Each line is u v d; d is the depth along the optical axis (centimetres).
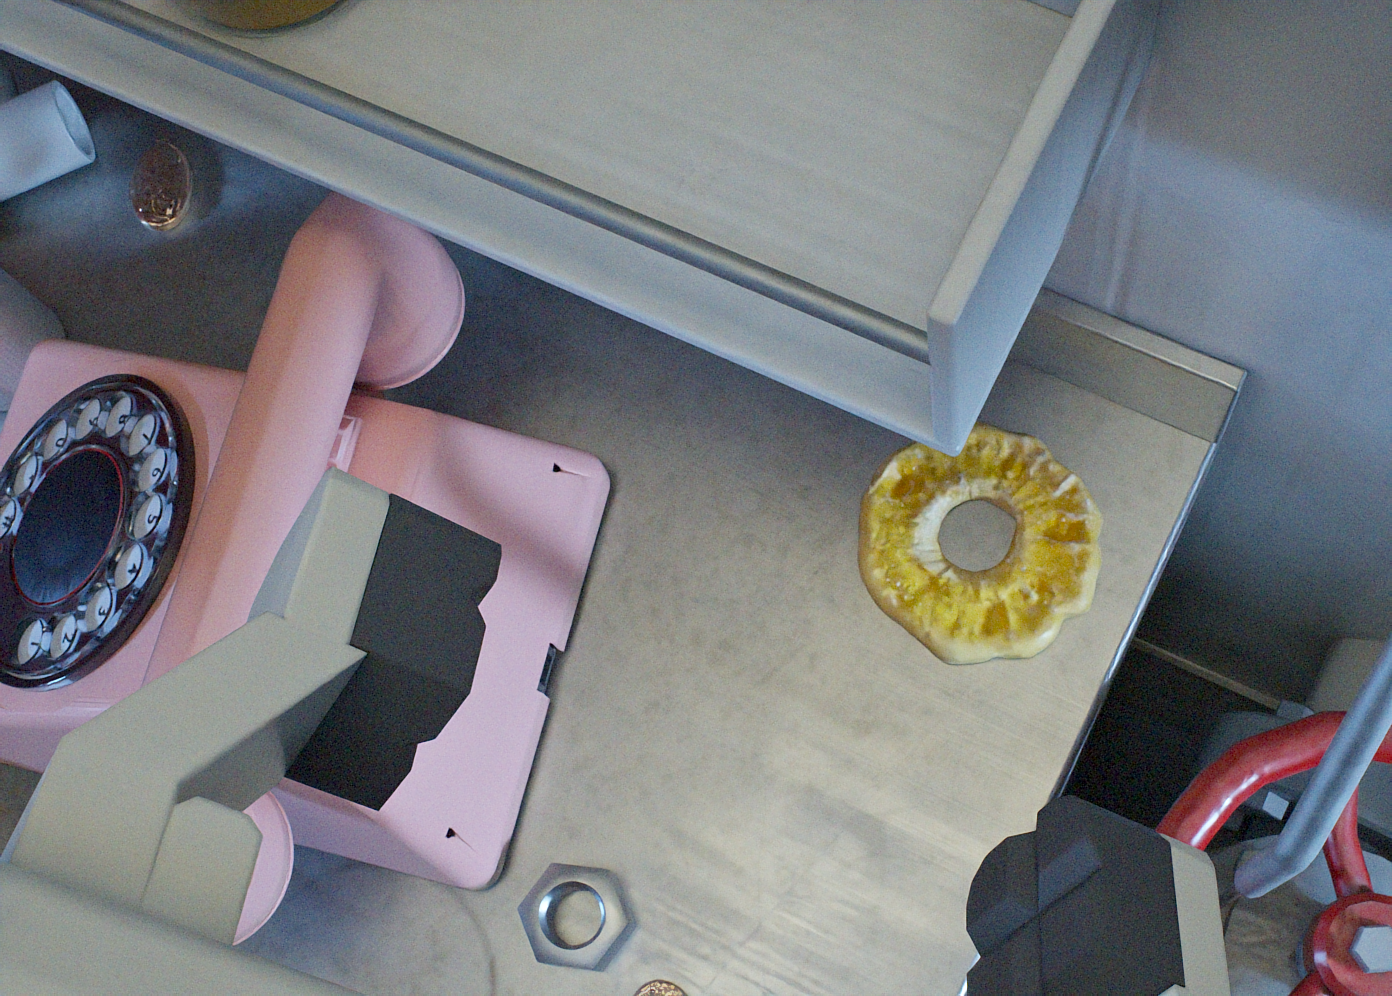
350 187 43.3
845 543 60.5
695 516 61.4
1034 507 59.0
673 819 58.6
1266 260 48.4
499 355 64.0
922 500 59.5
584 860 58.6
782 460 61.6
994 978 16.2
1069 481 59.0
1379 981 53.3
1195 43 40.7
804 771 58.5
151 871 11.1
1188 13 39.8
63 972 9.7
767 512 61.1
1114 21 35.1
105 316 66.5
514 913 58.4
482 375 63.9
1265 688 87.2
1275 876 47.3
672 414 62.5
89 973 9.7
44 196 68.3
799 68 42.6
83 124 68.5
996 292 35.5
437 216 42.7
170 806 11.5
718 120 42.5
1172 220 48.9
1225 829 76.6
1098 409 60.6
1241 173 44.9
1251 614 77.5
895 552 59.1
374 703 13.6
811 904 57.3
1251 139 43.3
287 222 66.6
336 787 14.4
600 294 41.6
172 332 65.9
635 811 58.8
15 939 9.7
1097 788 133.9
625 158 42.5
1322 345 51.4
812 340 40.6
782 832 58.0
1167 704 99.6
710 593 60.6
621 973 57.4
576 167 42.6
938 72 42.1
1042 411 60.9
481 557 14.3
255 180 67.3
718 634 60.1
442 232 42.7
